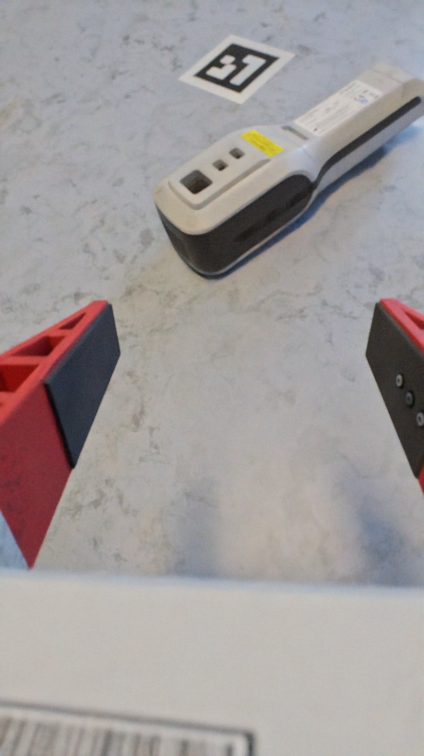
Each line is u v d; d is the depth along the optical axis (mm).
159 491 239
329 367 254
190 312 289
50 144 400
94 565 227
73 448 88
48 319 307
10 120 429
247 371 262
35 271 330
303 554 213
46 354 94
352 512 217
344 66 377
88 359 96
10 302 321
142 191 350
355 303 270
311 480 228
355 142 287
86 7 507
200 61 417
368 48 382
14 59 482
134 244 325
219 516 227
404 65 363
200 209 254
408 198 300
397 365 92
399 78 286
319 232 300
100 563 227
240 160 260
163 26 458
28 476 71
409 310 99
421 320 94
